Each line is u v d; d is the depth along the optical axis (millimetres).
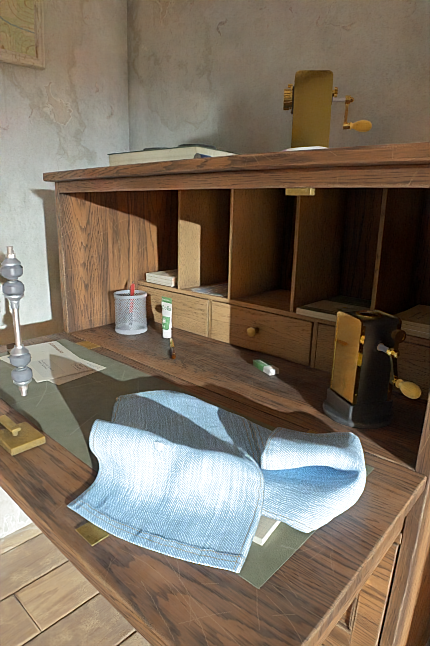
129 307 1092
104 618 1110
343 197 946
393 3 828
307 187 561
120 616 1118
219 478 452
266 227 1035
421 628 793
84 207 1039
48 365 843
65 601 1156
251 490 449
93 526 424
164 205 1223
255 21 1048
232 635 315
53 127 1254
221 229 1166
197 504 441
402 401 721
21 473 507
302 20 965
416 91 834
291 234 1075
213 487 448
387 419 637
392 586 575
